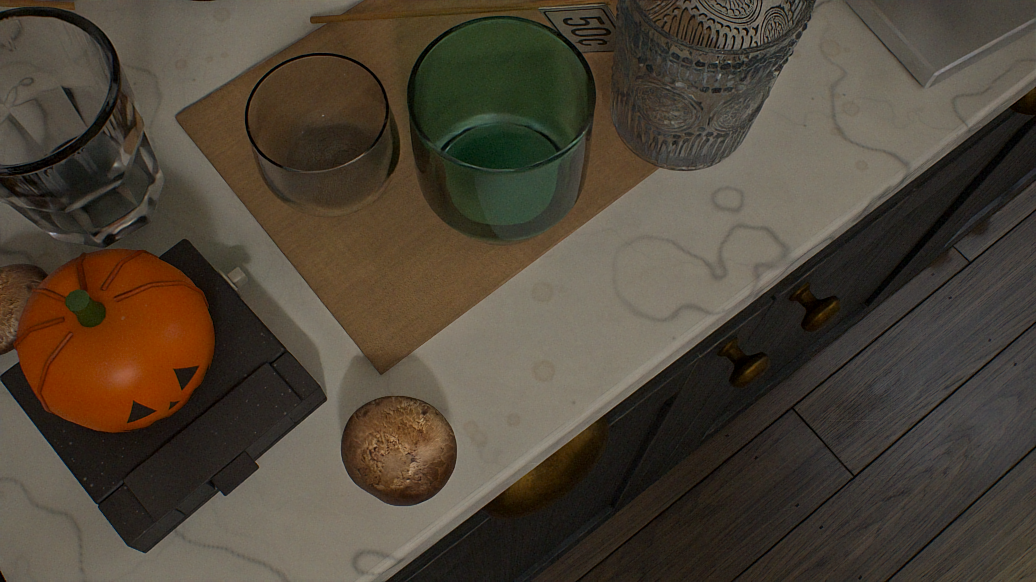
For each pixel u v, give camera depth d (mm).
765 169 491
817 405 1398
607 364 449
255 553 413
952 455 1371
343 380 445
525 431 436
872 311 1458
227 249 470
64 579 408
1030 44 524
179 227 475
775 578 1302
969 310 1460
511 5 472
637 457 954
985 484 1355
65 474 426
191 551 413
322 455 431
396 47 513
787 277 639
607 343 453
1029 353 1434
